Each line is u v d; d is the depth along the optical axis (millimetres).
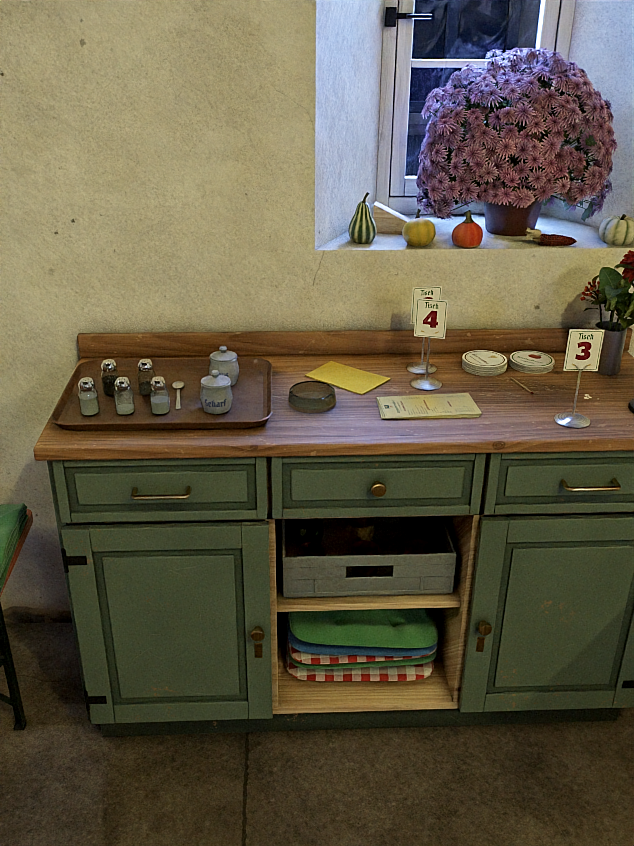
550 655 1986
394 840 1853
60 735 2111
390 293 2071
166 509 1761
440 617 2209
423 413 1797
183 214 1962
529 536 1823
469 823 1892
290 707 2052
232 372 1901
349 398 1878
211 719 2026
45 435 1711
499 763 2042
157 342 2071
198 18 1775
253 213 1967
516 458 1735
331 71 1924
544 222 2278
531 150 1933
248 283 2041
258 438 1705
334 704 2060
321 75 1882
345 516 1781
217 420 1767
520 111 1913
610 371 2000
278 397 1881
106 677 1949
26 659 2352
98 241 1980
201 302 2059
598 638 1968
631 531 1829
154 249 1995
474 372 2002
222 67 1821
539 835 1866
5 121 1852
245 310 2072
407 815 1910
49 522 2327
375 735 2117
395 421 1777
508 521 1803
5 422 2183
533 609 1919
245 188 1941
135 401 1848
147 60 1808
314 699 2074
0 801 1937
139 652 1924
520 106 1915
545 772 2019
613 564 1871
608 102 2045
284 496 1759
